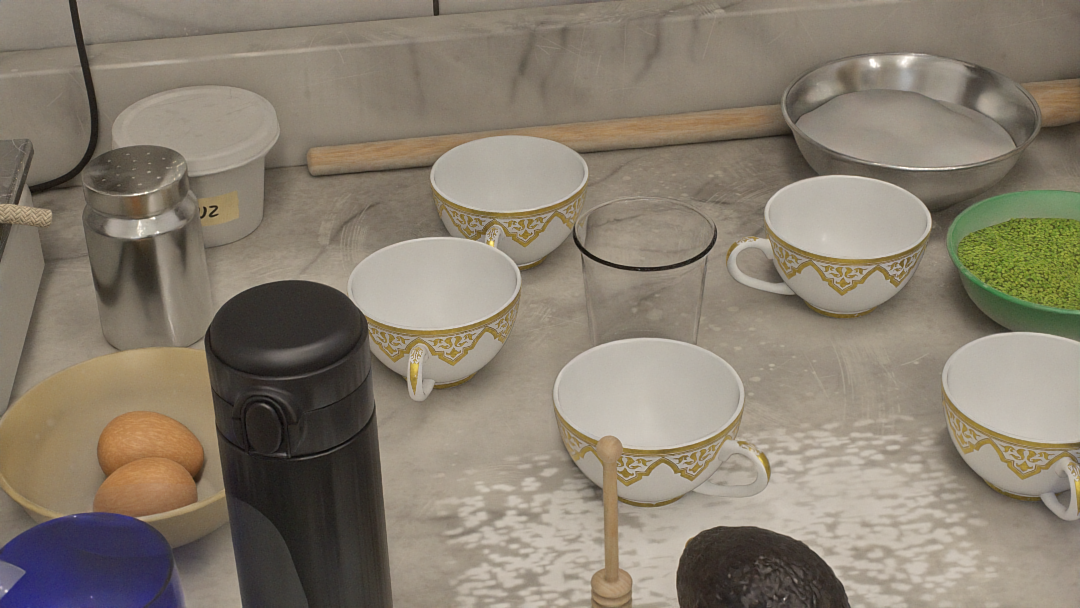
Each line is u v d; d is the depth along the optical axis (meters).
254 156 1.176
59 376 0.996
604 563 0.941
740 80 1.316
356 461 0.750
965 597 0.914
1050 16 1.326
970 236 1.126
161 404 1.020
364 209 1.248
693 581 0.847
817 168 1.214
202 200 1.183
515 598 0.921
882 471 0.999
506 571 0.937
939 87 1.296
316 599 0.774
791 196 1.147
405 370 1.046
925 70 1.297
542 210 1.128
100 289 1.091
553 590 0.925
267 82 1.261
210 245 1.209
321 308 0.737
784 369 1.082
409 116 1.291
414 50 1.265
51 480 0.978
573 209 1.147
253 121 1.200
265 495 0.745
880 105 1.273
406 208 1.248
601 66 1.293
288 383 0.714
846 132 1.243
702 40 1.294
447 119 1.297
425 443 1.029
